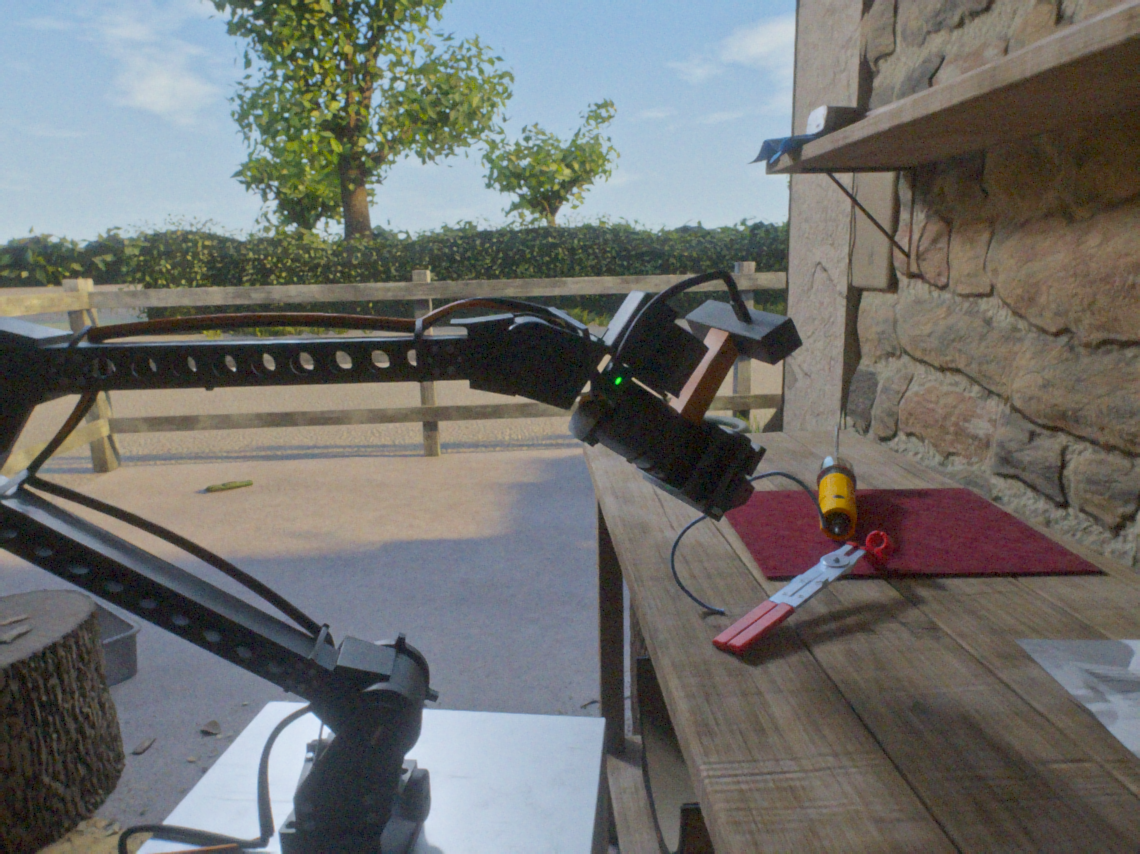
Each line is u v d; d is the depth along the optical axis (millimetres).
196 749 1742
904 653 585
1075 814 413
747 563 768
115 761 1631
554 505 3441
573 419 592
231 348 520
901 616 646
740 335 565
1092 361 808
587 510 3359
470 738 800
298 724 832
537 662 2084
